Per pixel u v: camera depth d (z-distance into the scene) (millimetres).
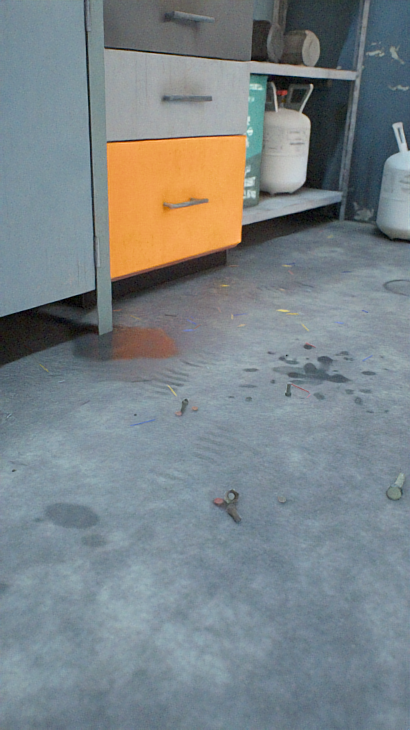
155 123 1483
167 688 566
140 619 639
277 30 2125
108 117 1364
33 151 1106
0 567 701
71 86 1133
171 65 1474
